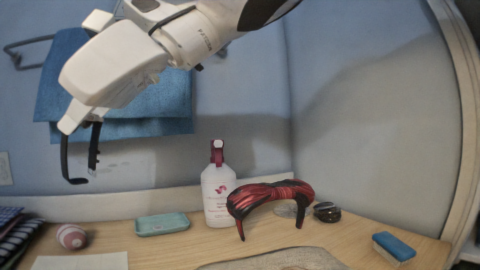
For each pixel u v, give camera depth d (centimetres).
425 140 29.4
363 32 36.8
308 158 62.0
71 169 36.5
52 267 15.6
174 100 38.0
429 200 28.3
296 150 67.0
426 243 23.6
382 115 38.1
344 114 47.9
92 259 22.1
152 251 29.0
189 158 52.4
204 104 53.0
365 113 42.1
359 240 31.0
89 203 36.4
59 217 31.6
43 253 17.9
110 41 8.5
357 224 38.0
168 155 49.5
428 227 27.4
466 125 20.2
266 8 12.7
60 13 25.6
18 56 20.9
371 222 37.8
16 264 10.6
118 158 43.0
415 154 31.7
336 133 51.1
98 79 8.8
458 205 21.2
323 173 56.5
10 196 23.7
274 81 63.6
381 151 39.3
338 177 51.4
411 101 31.1
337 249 29.2
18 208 21.5
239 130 59.0
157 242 32.5
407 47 28.3
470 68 16.9
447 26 17.1
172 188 47.2
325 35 47.9
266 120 63.3
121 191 43.7
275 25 61.9
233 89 56.8
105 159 41.3
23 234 16.9
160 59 11.6
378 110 38.8
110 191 42.2
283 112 66.4
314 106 57.4
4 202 21.5
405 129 33.4
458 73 19.3
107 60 8.8
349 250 28.2
